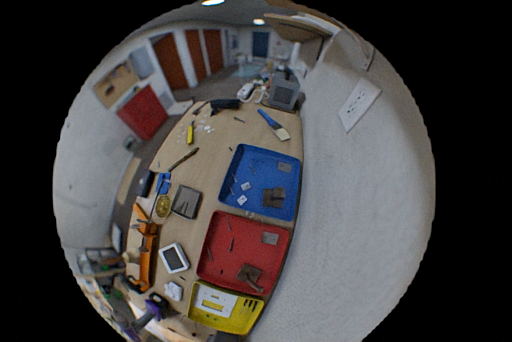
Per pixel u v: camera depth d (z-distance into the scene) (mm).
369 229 63
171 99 1659
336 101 142
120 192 1151
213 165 330
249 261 245
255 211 281
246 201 293
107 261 91
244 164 326
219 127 382
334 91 140
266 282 224
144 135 1296
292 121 398
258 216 284
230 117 400
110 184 972
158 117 1360
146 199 297
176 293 189
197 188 308
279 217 277
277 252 250
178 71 1486
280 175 315
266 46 2164
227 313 182
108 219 928
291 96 367
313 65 224
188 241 261
